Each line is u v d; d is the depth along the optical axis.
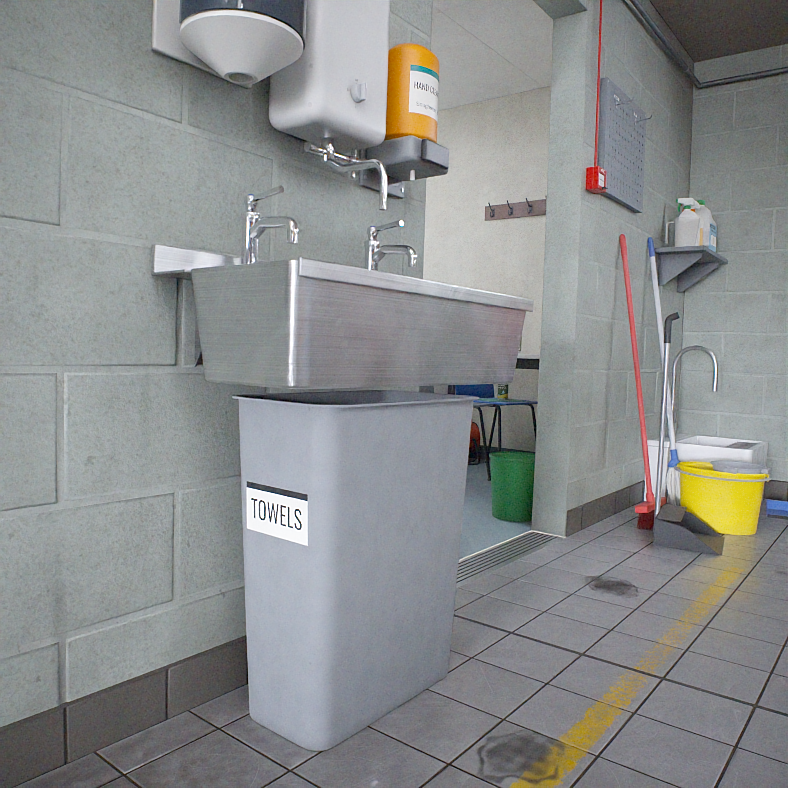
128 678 1.220
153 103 1.189
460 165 4.805
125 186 1.158
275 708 1.248
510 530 2.821
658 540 2.636
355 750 1.211
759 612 1.948
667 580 2.223
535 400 4.491
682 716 1.357
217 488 1.356
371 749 1.216
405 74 1.556
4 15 0.983
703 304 3.823
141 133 1.175
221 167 1.313
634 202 3.054
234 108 1.327
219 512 1.363
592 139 2.714
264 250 1.413
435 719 1.326
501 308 1.445
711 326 3.800
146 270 1.201
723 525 2.854
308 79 1.302
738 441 3.637
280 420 1.190
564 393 2.724
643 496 3.491
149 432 1.227
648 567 2.361
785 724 1.328
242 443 1.260
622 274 3.071
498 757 1.201
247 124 1.355
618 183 2.884
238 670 1.416
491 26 3.596
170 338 1.248
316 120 1.326
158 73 1.192
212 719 1.295
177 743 1.209
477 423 4.772
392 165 1.586
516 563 2.367
